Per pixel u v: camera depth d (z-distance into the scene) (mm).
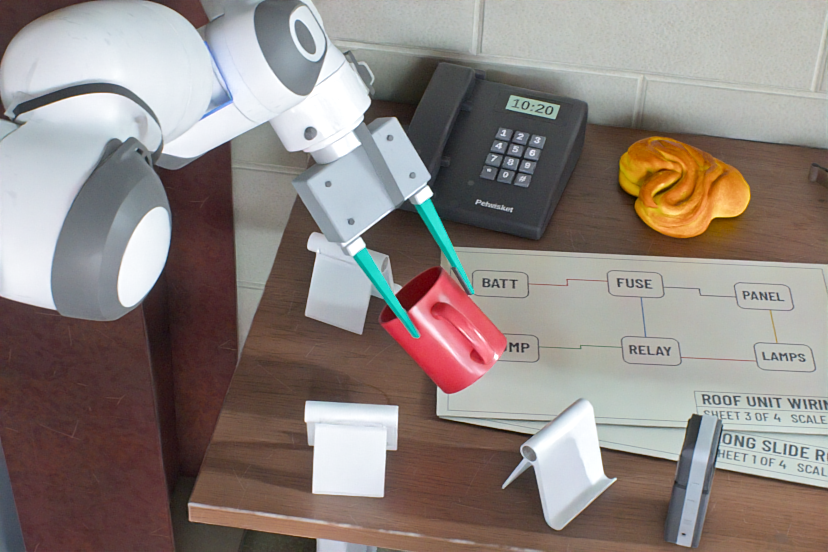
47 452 2115
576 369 1796
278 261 1926
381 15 2118
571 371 1793
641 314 1871
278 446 1700
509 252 1947
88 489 2155
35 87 1129
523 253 1947
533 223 1962
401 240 1963
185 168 2294
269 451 1695
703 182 1992
